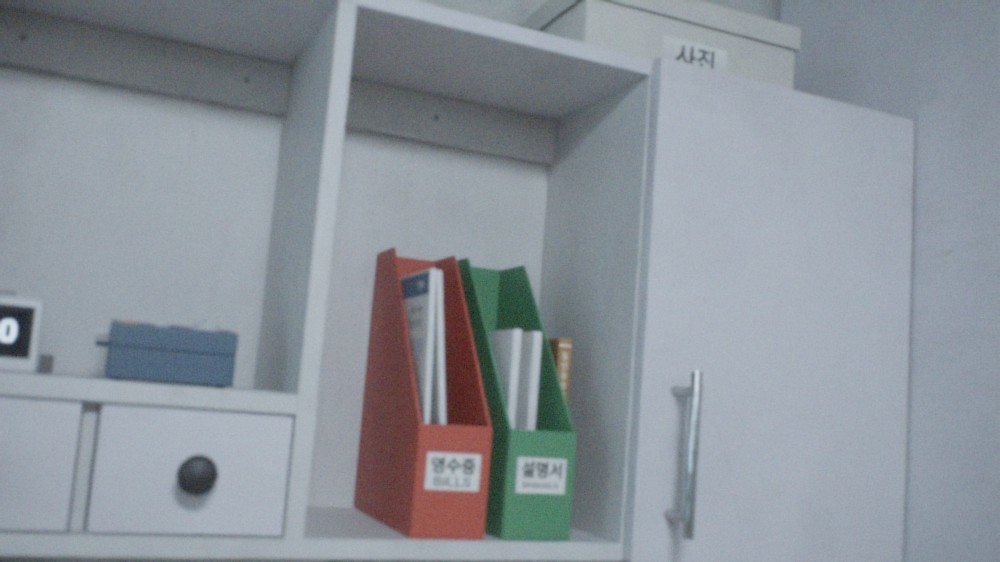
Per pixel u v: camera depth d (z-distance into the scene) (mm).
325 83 931
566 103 1184
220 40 1055
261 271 1104
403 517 941
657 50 1109
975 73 1119
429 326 959
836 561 1084
